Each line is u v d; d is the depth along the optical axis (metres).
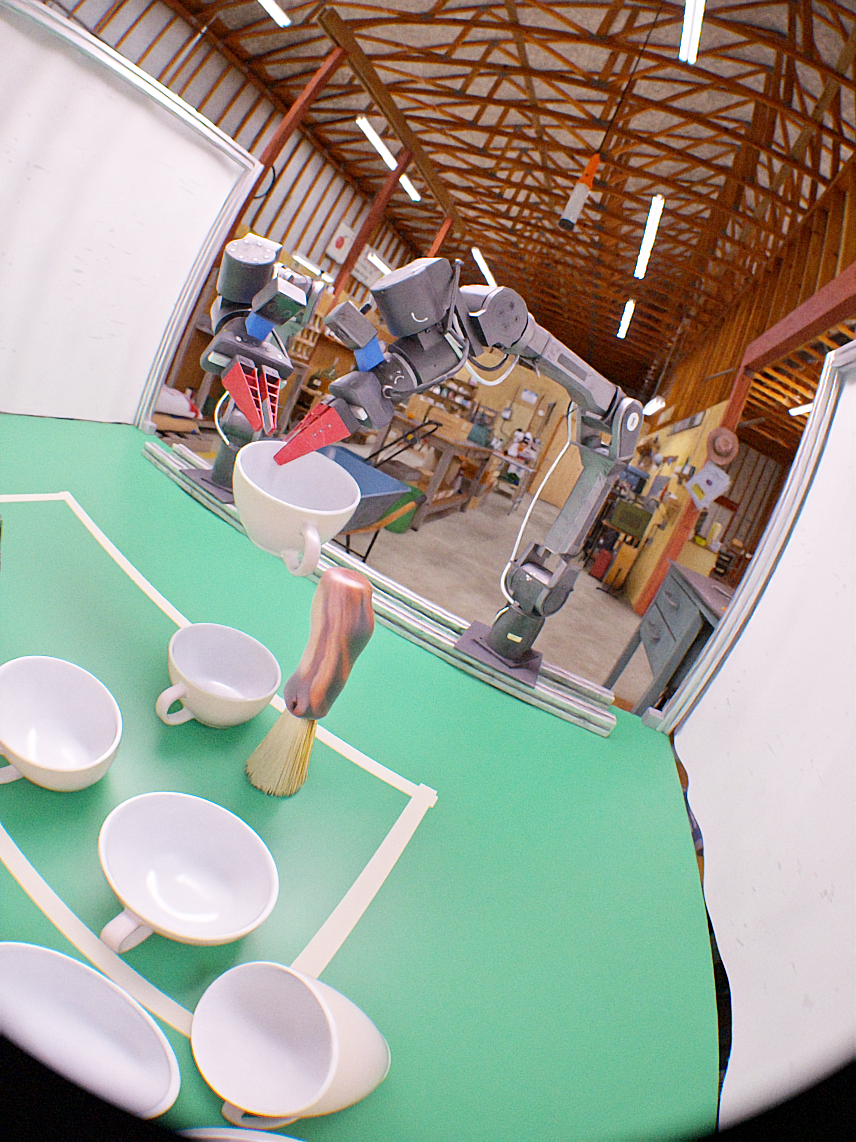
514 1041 0.120
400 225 9.556
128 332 0.903
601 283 8.408
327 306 5.709
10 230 0.511
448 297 0.436
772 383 7.981
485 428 5.256
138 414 1.023
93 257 0.726
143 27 2.793
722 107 3.883
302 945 0.176
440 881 0.280
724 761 0.469
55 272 0.653
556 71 4.447
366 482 2.623
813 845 0.218
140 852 0.178
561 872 0.320
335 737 0.423
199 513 0.781
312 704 0.307
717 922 0.242
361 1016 0.096
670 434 7.172
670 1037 0.105
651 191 6.887
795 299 3.339
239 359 0.431
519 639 0.686
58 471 0.614
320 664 0.304
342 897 0.233
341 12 3.588
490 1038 0.122
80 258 0.696
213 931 0.149
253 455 0.395
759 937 0.180
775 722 0.423
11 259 0.542
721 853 0.335
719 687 0.618
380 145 5.801
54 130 0.480
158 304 0.958
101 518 0.577
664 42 3.430
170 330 1.001
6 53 0.281
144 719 0.313
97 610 0.405
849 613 0.391
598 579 5.226
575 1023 0.137
